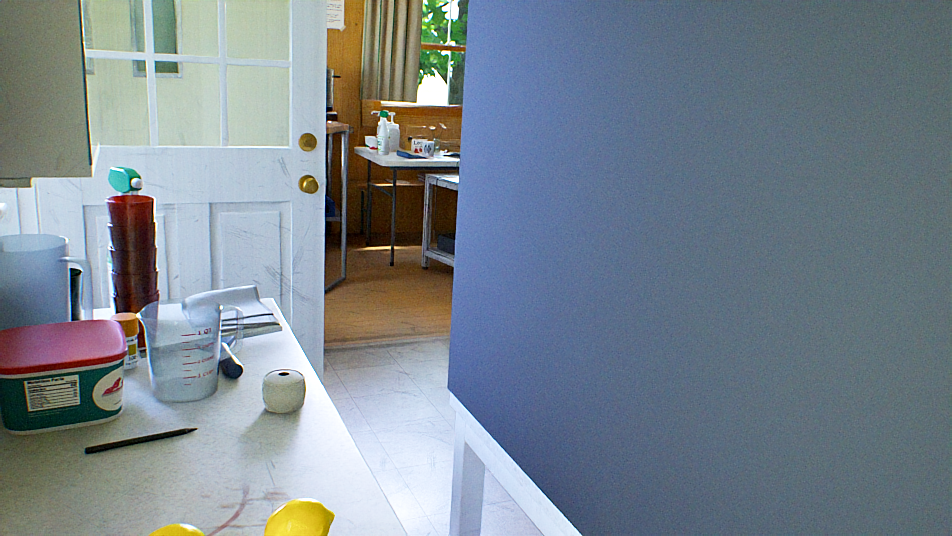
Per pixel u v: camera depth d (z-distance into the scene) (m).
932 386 0.533
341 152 5.514
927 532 0.542
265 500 0.932
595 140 0.910
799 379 0.642
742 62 0.685
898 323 0.555
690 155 0.755
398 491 2.554
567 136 0.969
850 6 0.579
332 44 5.803
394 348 3.812
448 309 4.463
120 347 1.101
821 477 0.626
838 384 0.606
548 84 1.007
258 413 1.155
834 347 0.608
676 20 0.765
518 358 1.128
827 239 0.609
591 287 0.934
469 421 1.329
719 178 0.719
